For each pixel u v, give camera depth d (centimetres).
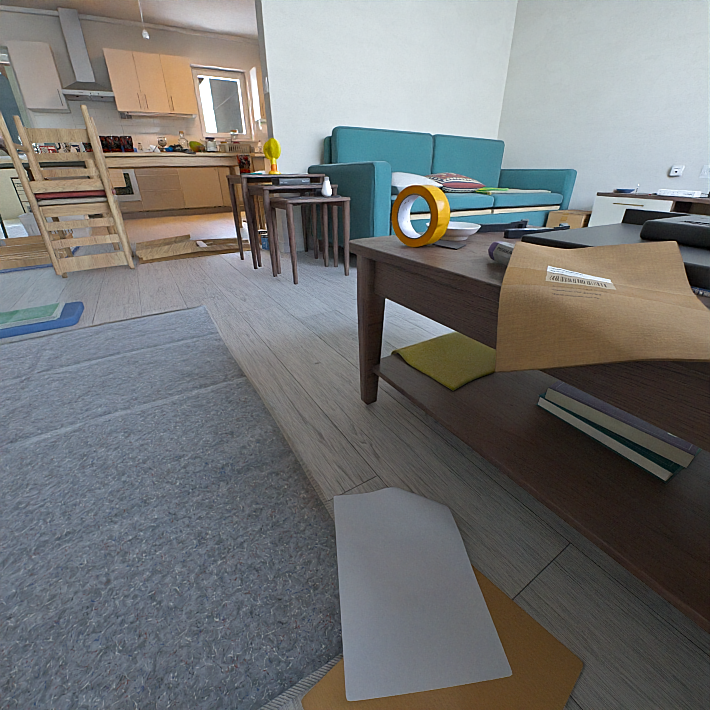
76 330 131.2
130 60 433.1
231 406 87.2
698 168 214.0
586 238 55.6
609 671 39.2
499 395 71.6
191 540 54.7
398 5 229.8
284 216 251.4
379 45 234.9
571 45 254.6
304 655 41.2
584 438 59.5
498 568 51.0
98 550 52.8
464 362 83.4
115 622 43.9
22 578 48.5
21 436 76.5
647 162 236.3
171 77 463.7
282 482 65.5
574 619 44.5
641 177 241.8
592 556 52.2
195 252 265.1
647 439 53.2
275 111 218.7
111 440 75.7
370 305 73.8
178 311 148.9
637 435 54.2
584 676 38.9
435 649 41.6
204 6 407.5
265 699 37.3
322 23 210.7
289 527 57.0
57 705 36.1
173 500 61.6
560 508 46.9
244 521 58.0
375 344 80.0
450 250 61.3
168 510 59.7
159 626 43.7
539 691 37.6
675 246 42.9
